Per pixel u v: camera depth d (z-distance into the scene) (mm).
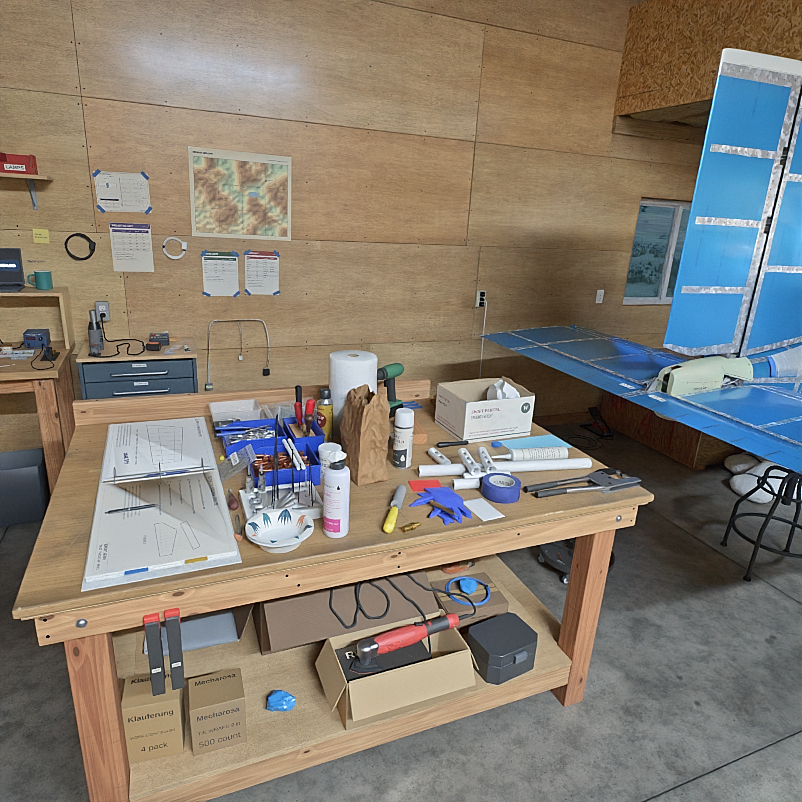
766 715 2167
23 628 2383
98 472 1794
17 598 1222
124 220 3345
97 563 1322
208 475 1776
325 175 3700
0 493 3020
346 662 1842
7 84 2951
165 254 3481
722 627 2634
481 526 1616
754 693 2267
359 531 1551
